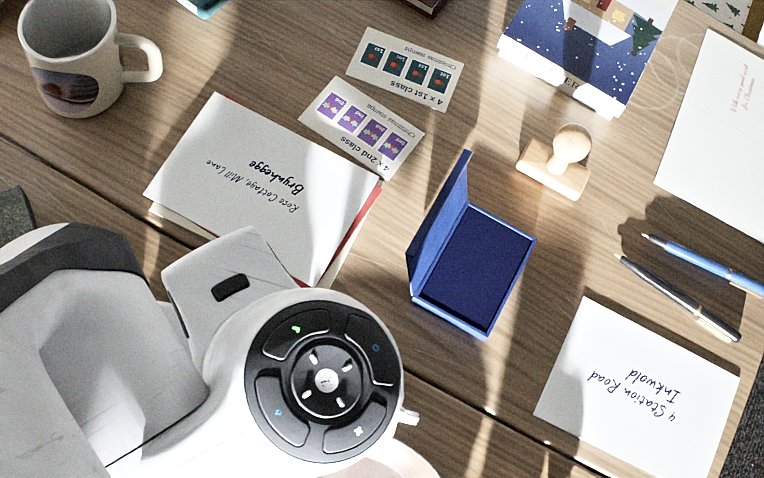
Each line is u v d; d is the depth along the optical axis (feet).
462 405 2.338
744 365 2.487
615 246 2.570
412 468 2.210
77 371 1.242
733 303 2.557
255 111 2.574
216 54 2.628
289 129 2.566
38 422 0.729
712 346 2.496
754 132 2.797
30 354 0.862
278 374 1.205
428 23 2.770
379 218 2.502
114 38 2.290
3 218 2.251
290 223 2.437
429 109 2.653
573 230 2.570
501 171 2.609
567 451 2.328
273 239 2.414
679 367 2.450
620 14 2.748
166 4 2.672
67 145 2.456
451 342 2.397
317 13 2.729
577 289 2.504
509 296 2.468
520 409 2.353
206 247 1.717
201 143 2.490
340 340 1.249
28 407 0.742
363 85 2.654
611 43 2.698
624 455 2.335
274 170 2.489
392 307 2.411
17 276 1.014
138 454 1.248
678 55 2.871
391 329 2.388
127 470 1.241
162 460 1.234
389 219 2.505
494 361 2.393
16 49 2.549
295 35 2.688
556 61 2.640
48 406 0.779
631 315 2.497
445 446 2.291
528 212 2.572
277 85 2.615
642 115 2.756
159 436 1.267
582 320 2.463
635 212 2.622
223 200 2.436
